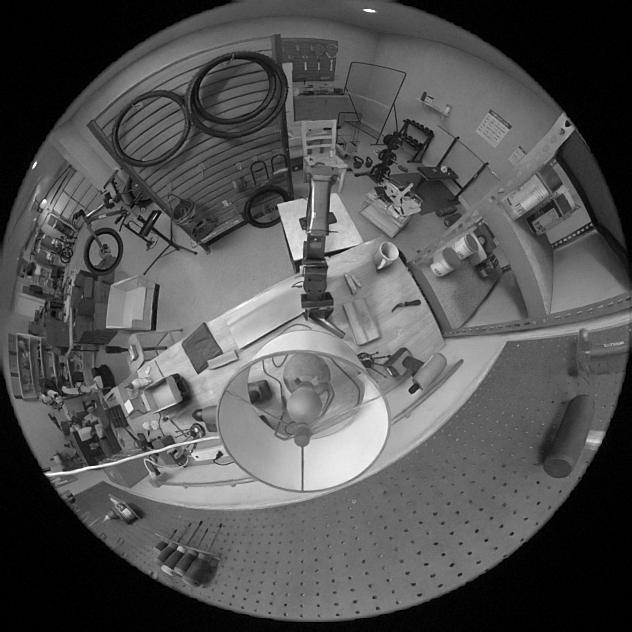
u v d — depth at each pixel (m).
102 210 2.013
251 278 1.595
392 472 0.207
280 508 0.191
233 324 0.602
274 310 0.617
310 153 1.904
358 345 0.619
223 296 1.554
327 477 0.160
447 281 0.651
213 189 1.002
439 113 1.017
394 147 1.228
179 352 0.587
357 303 0.610
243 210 1.418
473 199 1.728
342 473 0.160
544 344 0.142
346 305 0.608
